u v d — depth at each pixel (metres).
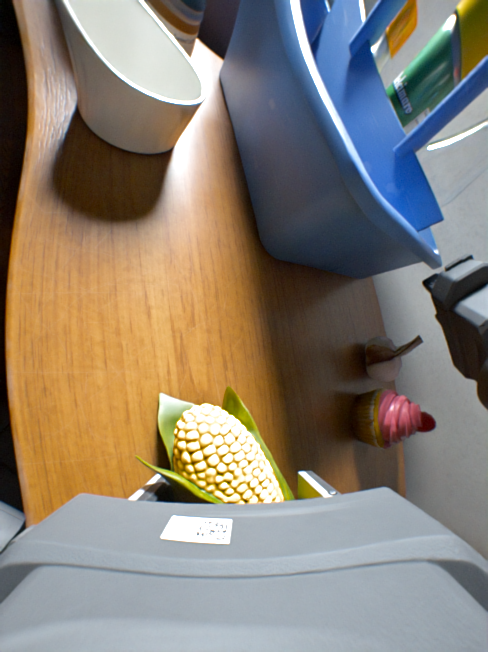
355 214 0.140
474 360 0.148
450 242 0.259
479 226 0.230
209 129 0.206
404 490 0.291
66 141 0.125
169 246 0.155
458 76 0.171
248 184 0.212
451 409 0.267
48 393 0.100
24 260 0.104
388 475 0.265
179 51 0.136
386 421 0.198
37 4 0.133
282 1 0.135
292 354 0.200
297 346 0.205
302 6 0.212
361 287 0.309
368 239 0.178
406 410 0.194
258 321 0.185
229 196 0.198
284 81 0.154
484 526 0.236
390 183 0.187
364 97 0.192
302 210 0.160
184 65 0.141
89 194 0.129
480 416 0.237
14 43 0.925
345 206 0.137
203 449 0.093
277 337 0.194
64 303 0.113
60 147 0.122
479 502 0.237
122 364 0.124
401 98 0.188
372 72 0.184
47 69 0.126
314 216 0.155
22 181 0.108
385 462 0.265
